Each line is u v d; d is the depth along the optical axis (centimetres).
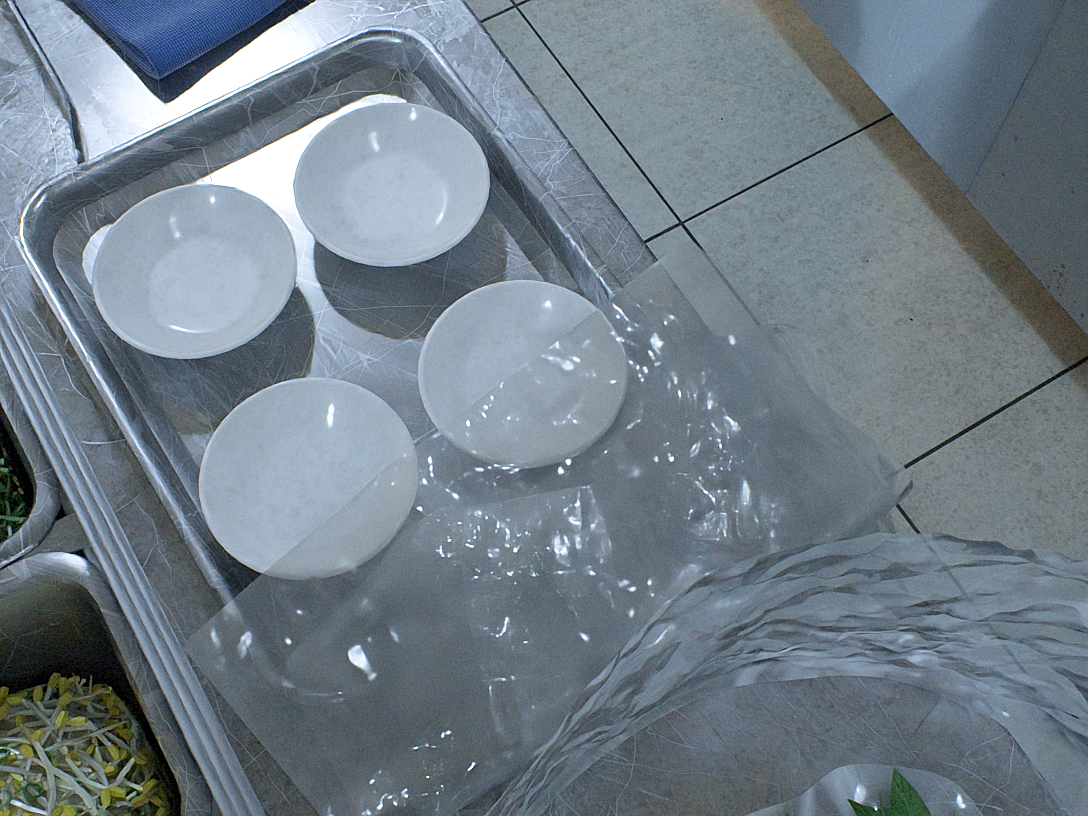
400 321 66.8
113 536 63.0
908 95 160.1
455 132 68.6
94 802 70.0
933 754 58.2
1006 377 162.3
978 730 58.7
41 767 70.3
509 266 68.3
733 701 59.1
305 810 56.8
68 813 68.3
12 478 77.8
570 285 67.3
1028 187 148.7
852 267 168.6
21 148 71.0
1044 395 161.3
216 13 73.4
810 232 170.7
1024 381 162.1
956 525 154.0
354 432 62.5
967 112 151.9
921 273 168.4
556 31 184.0
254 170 70.6
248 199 66.6
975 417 159.9
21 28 74.5
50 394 66.0
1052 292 153.5
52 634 72.9
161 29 72.4
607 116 178.0
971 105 150.7
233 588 58.8
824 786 57.5
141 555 61.5
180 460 63.0
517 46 182.8
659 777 57.6
